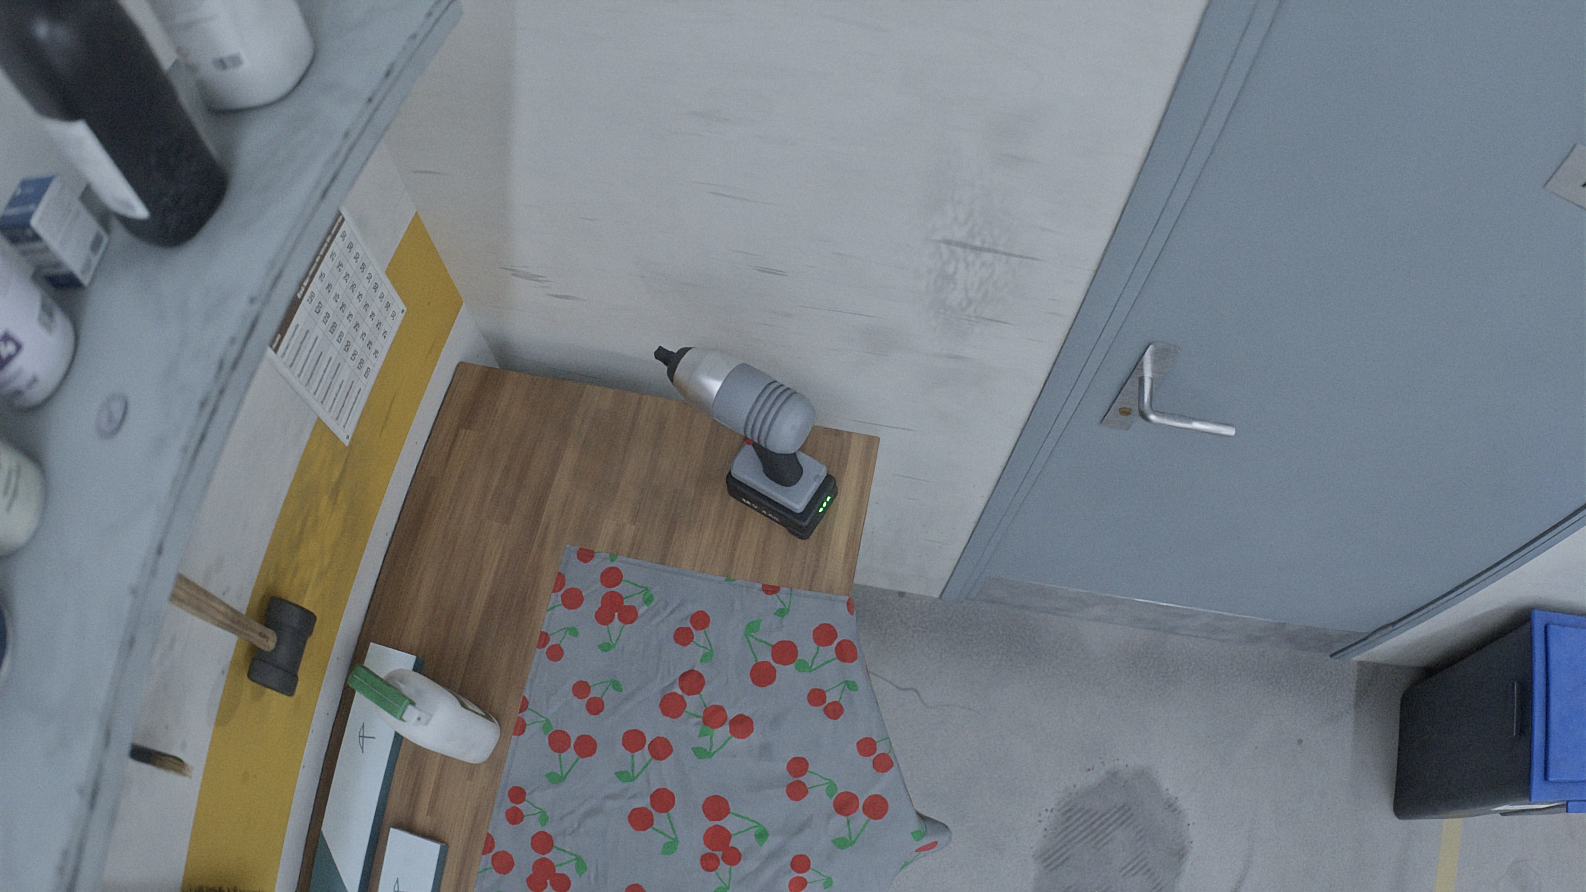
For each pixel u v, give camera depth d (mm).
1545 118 565
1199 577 1669
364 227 945
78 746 330
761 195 932
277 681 793
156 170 409
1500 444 1029
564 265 1116
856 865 983
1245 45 624
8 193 423
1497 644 1545
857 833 995
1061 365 1099
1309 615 1760
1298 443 1159
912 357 1162
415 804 988
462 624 1092
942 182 863
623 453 1201
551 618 1100
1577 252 680
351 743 987
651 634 1096
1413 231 753
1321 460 1185
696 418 1227
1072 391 1151
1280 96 668
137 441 407
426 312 1140
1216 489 1330
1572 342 799
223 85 490
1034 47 690
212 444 432
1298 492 1284
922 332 1107
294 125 509
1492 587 1451
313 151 497
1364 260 813
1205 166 766
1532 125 578
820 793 1016
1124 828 1823
